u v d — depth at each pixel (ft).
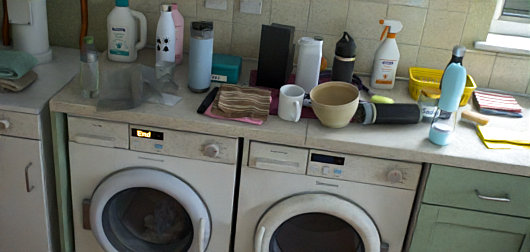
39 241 7.262
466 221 6.423
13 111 6.508
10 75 6.658
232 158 6.602
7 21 7.980
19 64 6.750
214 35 7.932
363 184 6.560
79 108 6.366
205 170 6.730
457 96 6.017
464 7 7.374
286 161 6.520
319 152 6.436
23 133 6.606
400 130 6.501
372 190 6.579
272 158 6.540
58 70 7.465
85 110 6.368
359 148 6.170
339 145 6.183
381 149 6.144
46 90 6.904
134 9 7.908
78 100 6.439
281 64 7.037
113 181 6.787
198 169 6.735
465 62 7.678
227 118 6.335
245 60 8.005
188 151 6.631
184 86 7.043
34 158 6.728
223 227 7.050
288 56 7.065
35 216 7.097
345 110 6.149
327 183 6.610
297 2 7.601
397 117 6.484
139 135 6.614
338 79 6.558
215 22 7.851
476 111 7.171
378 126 6.541
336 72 6.542
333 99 6.602
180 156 6.676
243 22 7.804
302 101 6.406
